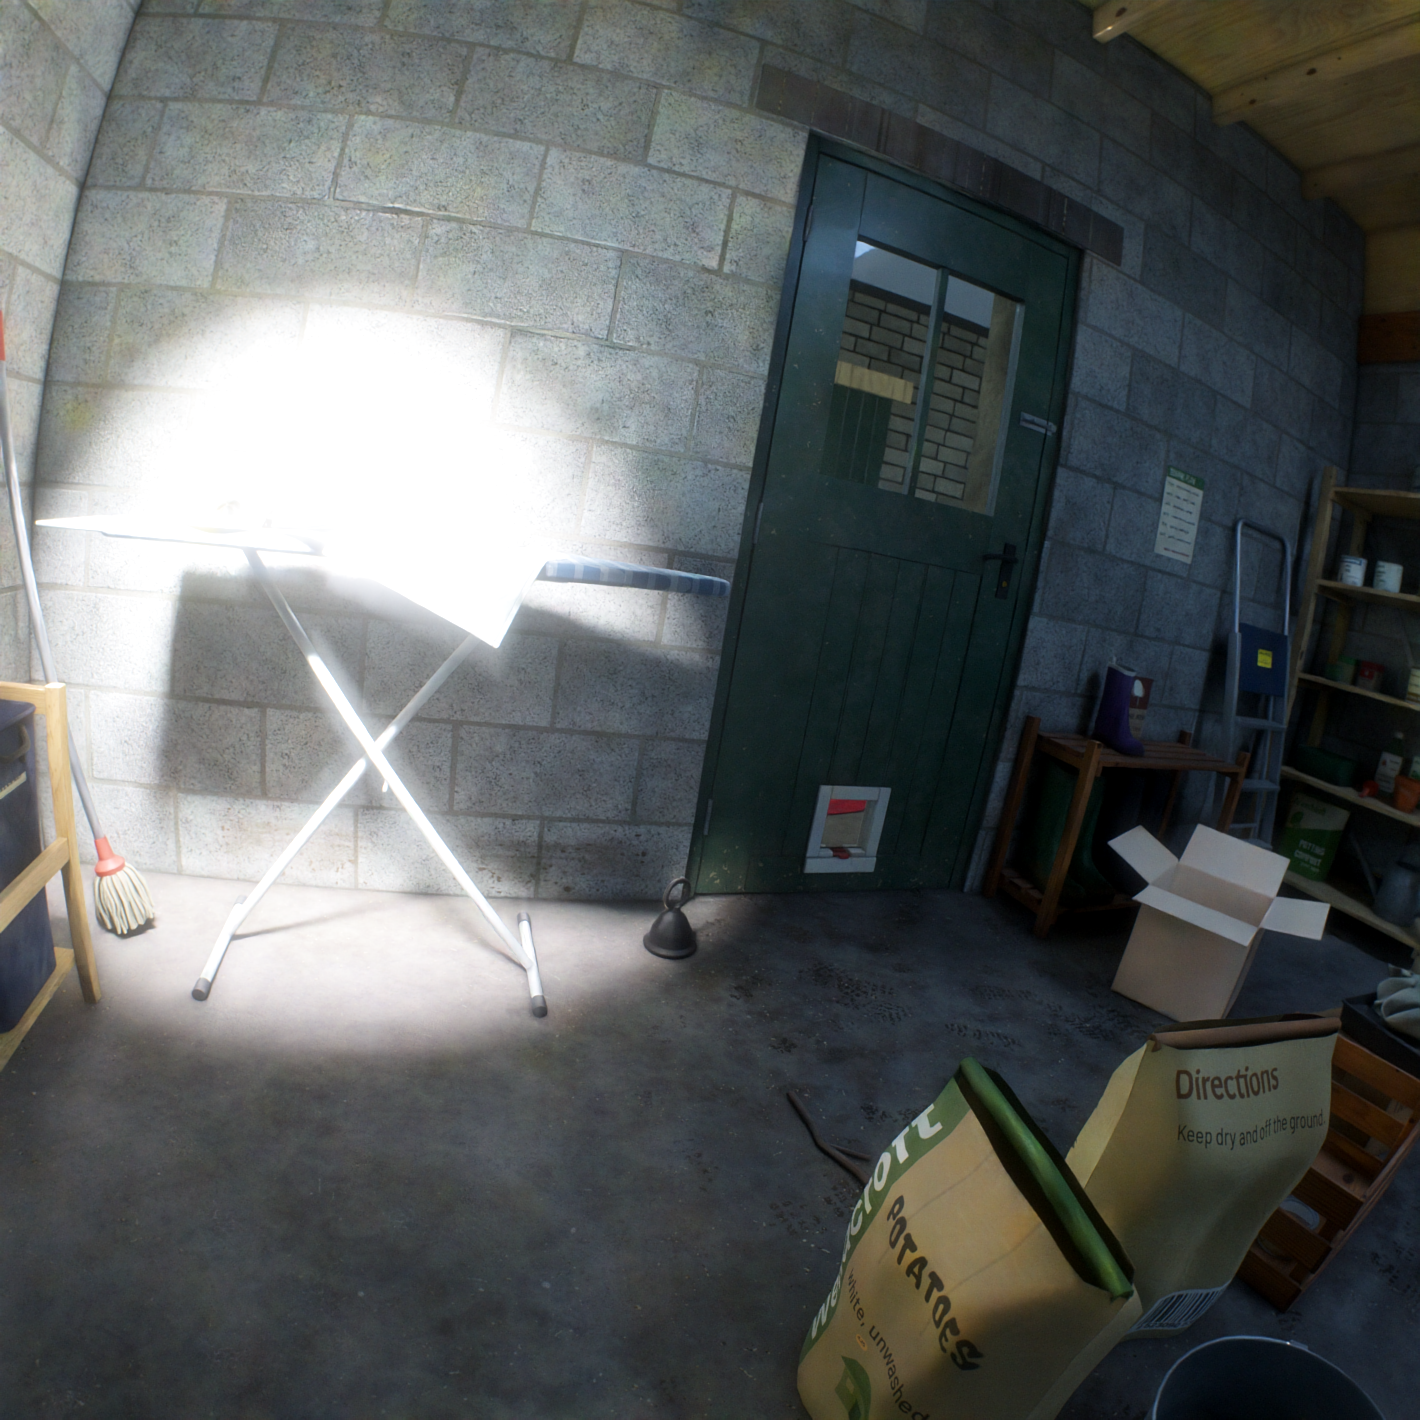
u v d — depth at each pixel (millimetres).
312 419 1441
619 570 1309
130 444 1313
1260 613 2540
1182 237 2040
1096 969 1905
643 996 1540
